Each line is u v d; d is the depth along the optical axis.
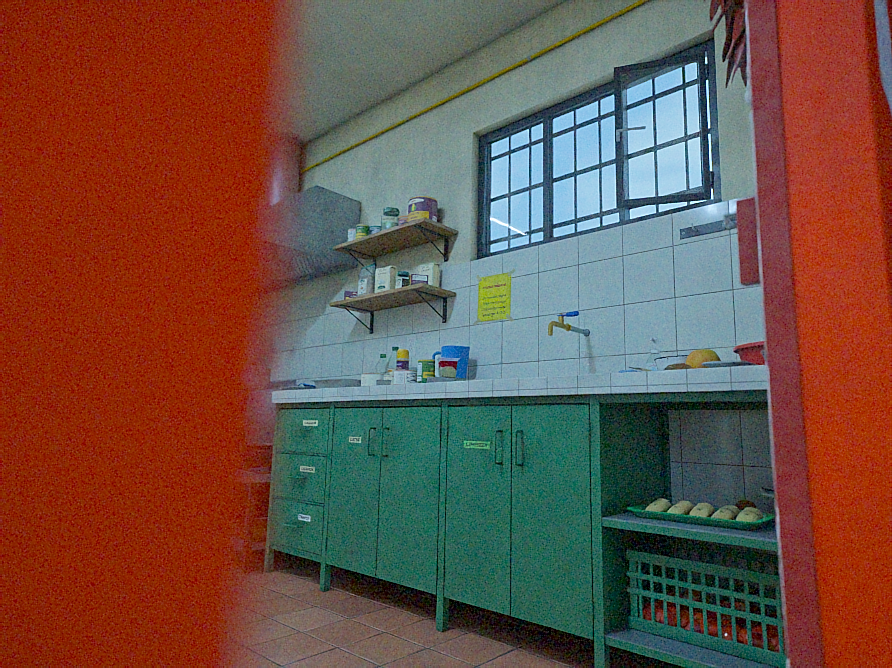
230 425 0.076
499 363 2.696
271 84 0.085
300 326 3.867
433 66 3.225
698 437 2.055
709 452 2.024
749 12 0.941
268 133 0.084
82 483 0.063
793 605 0.793
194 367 0.073
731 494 1.960
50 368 0.062
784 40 0.902
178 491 0.070
